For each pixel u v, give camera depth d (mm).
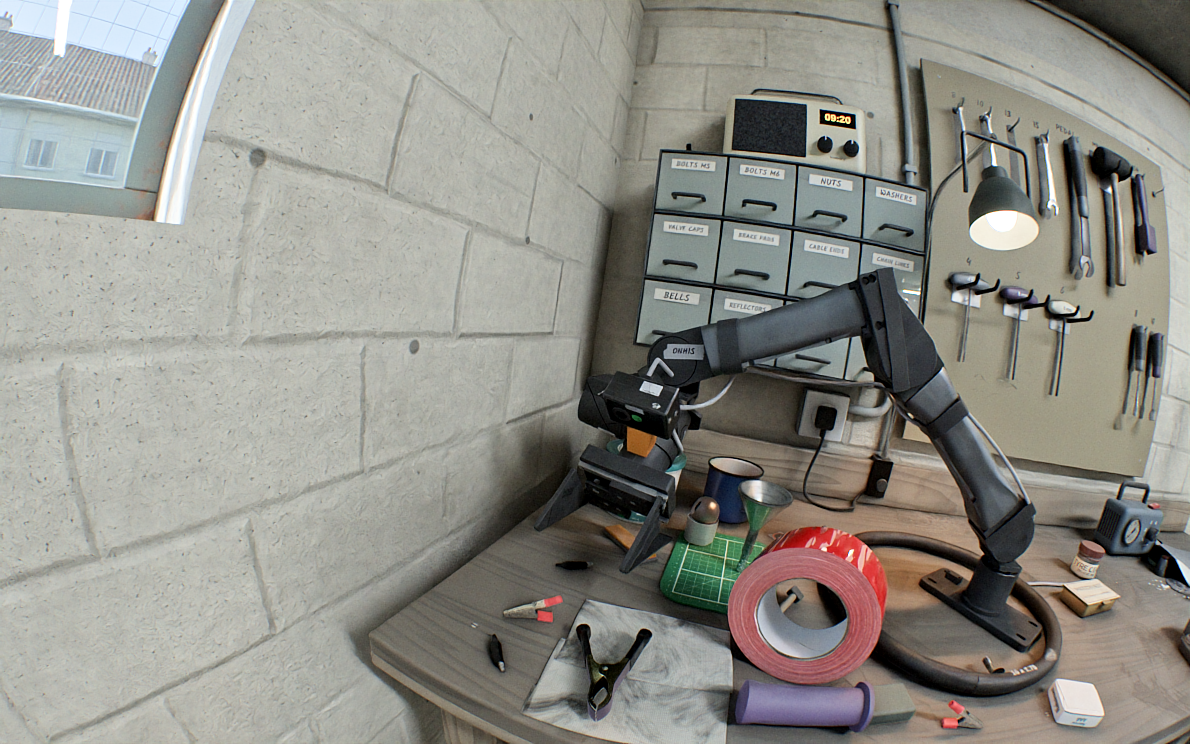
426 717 445
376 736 341
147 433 149
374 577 358
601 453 430
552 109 532
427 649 265
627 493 399
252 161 190
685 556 475
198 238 168
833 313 382
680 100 778
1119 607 211
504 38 391
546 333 658
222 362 200
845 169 587
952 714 187
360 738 314
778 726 219
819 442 736
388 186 312
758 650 287
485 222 456
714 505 507
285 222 229
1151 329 387
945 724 176
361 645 335
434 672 244
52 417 85
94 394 113
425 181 352
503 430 580
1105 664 143
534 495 714
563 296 692
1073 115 425
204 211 168
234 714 174
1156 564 243
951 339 610
